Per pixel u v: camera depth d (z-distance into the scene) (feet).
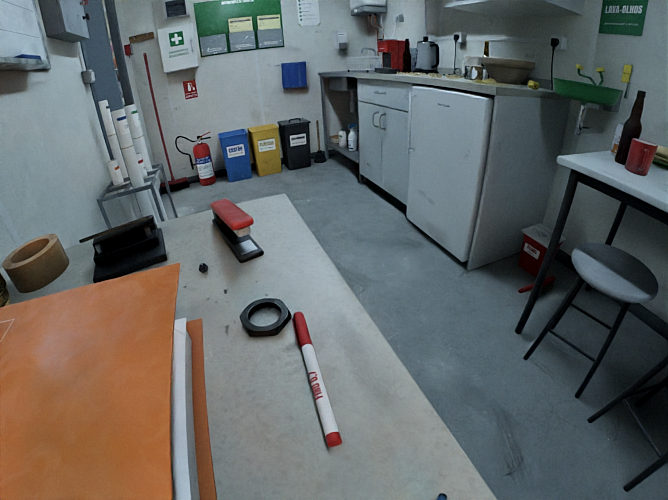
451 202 4.888
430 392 3.243
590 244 2.859
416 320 4.196
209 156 8.882
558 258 5.036
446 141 4.582
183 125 8.615
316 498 0.560
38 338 0.634
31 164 2.457
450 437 0.653
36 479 0.350
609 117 3.457
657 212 1.844
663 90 2.611
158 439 0.447
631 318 3.662
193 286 1.204
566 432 2.545
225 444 0.669
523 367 3.339
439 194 5.136
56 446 0.407
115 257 1.323
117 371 0.565
